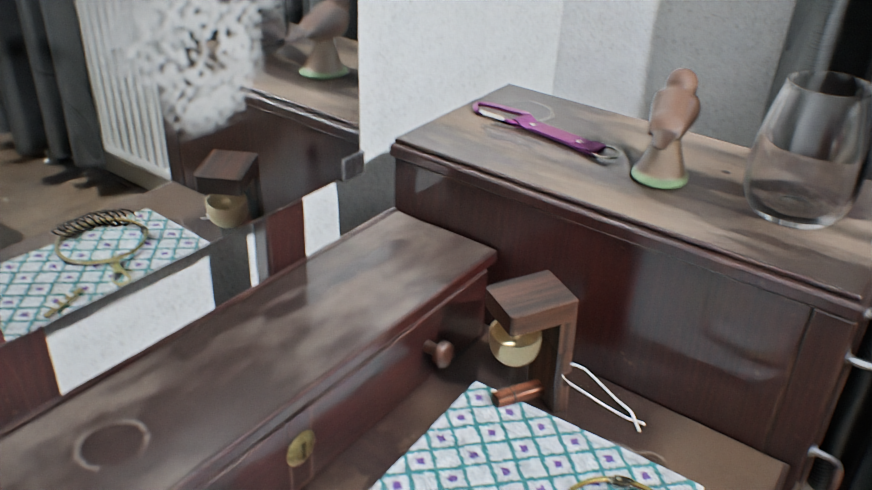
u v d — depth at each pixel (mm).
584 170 759
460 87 1061
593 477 639
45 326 666
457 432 686
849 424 1133
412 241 784
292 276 722
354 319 669
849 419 1129
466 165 766
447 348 706
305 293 699
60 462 524
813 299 604
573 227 715
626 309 716
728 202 713
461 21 1011
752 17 1063
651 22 1147
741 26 1076
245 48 572
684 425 712
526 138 820
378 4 869
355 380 642
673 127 701
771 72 1076
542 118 870
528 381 728
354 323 665
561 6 1217
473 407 714
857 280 609
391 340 673
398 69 937
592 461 664
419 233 798
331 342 642
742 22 1073
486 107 892
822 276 612
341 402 636
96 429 550
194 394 583
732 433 702
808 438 658
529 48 1180
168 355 620
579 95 1263
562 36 1240
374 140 946
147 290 741
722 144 825
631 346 730
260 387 592
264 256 715
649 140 827
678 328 691
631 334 724
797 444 667
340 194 928
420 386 742
